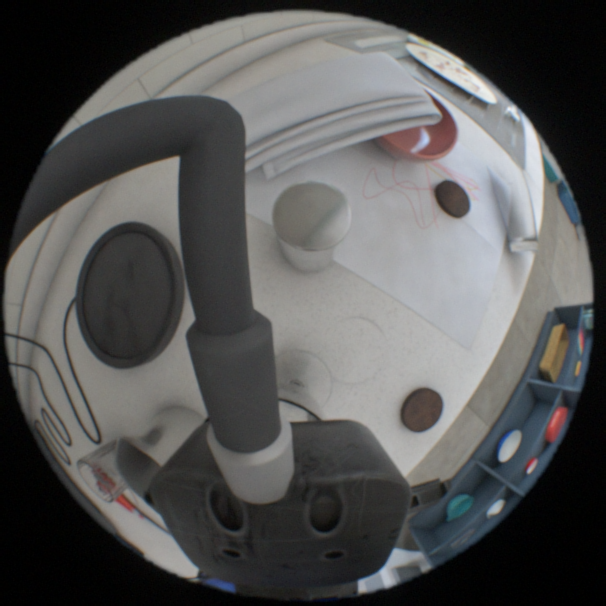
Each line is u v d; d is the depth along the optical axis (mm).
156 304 262
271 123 212
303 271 279
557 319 1058
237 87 298
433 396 258
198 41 175
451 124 237
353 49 305
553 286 1190
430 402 257
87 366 273
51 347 274
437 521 985
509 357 1165
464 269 278
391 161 287
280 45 294
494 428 1113
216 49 225
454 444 1138
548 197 1240
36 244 210
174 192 286
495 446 1016
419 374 272
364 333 275
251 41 245
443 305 275
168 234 283
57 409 267
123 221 285
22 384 231
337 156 287
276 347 274
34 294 242
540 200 288
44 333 276
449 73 306
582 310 695
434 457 1135
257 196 284
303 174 285
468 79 308
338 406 270
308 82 202
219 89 299
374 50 314
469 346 272
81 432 266
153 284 263
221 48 229
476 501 893
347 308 277
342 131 206
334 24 269
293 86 208
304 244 184
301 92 204
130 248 266
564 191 1029
